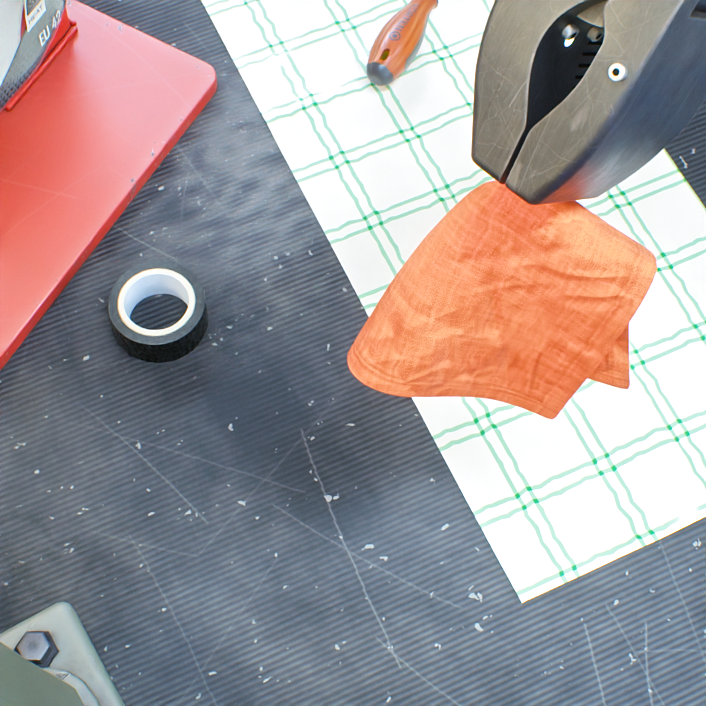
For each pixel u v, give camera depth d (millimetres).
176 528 812
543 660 780
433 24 973
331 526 813
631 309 600
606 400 845
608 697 771
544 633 786
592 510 818
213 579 798
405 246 895
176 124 921
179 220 903
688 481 822
